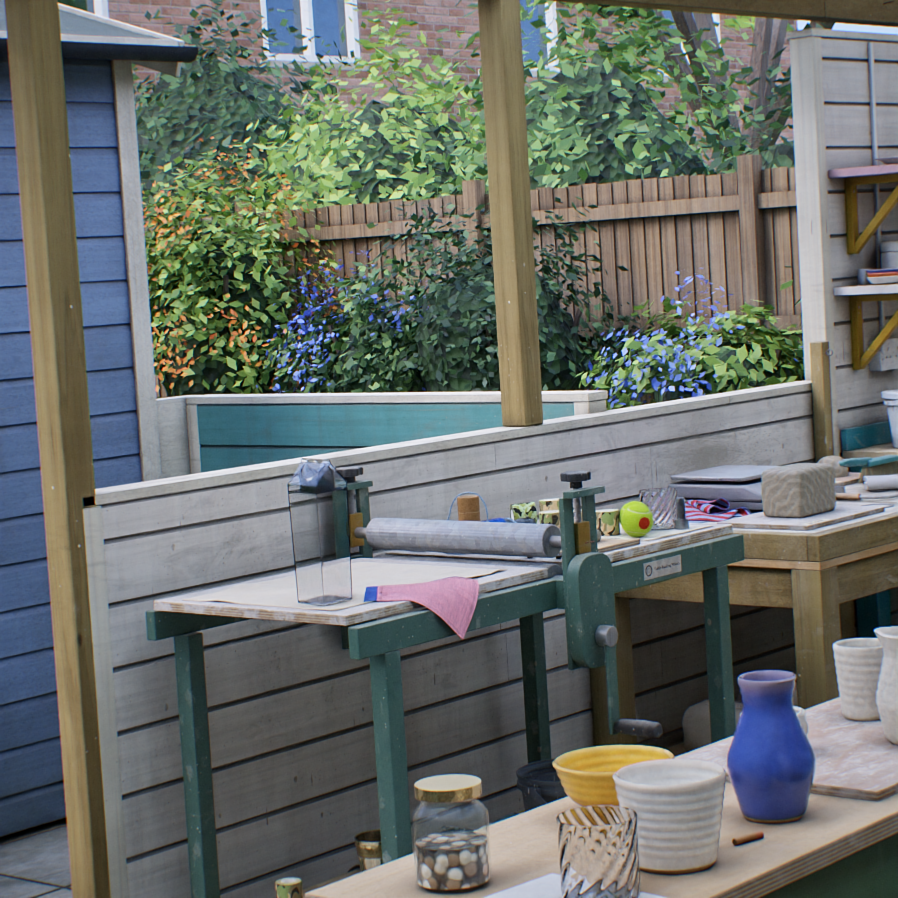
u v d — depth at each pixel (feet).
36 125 13.216
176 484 14.063
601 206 39.185
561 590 13.796
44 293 13.328
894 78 20.960
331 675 15.177
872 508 16.932
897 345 20.811
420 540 14.589
